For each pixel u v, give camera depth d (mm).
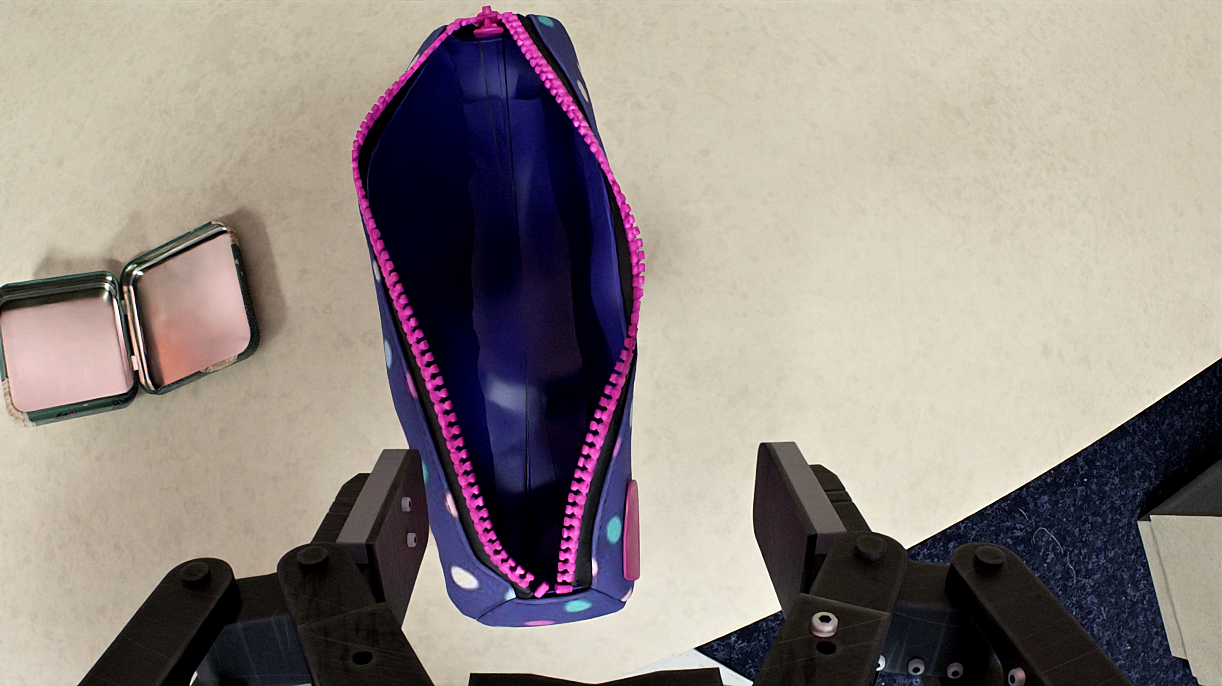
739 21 325
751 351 301
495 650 277
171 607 91
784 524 130
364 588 99
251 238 297
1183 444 1300
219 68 308
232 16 313
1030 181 322
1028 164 324
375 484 130
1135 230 323
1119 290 317
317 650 79
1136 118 335
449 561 215
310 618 92
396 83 218
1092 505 1268
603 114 313
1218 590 1054
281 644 100
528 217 298
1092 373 309
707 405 297
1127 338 313
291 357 290
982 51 332
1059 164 325
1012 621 89
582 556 212
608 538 216
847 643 82
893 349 305
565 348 285
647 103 315
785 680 76
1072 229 320
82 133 300
